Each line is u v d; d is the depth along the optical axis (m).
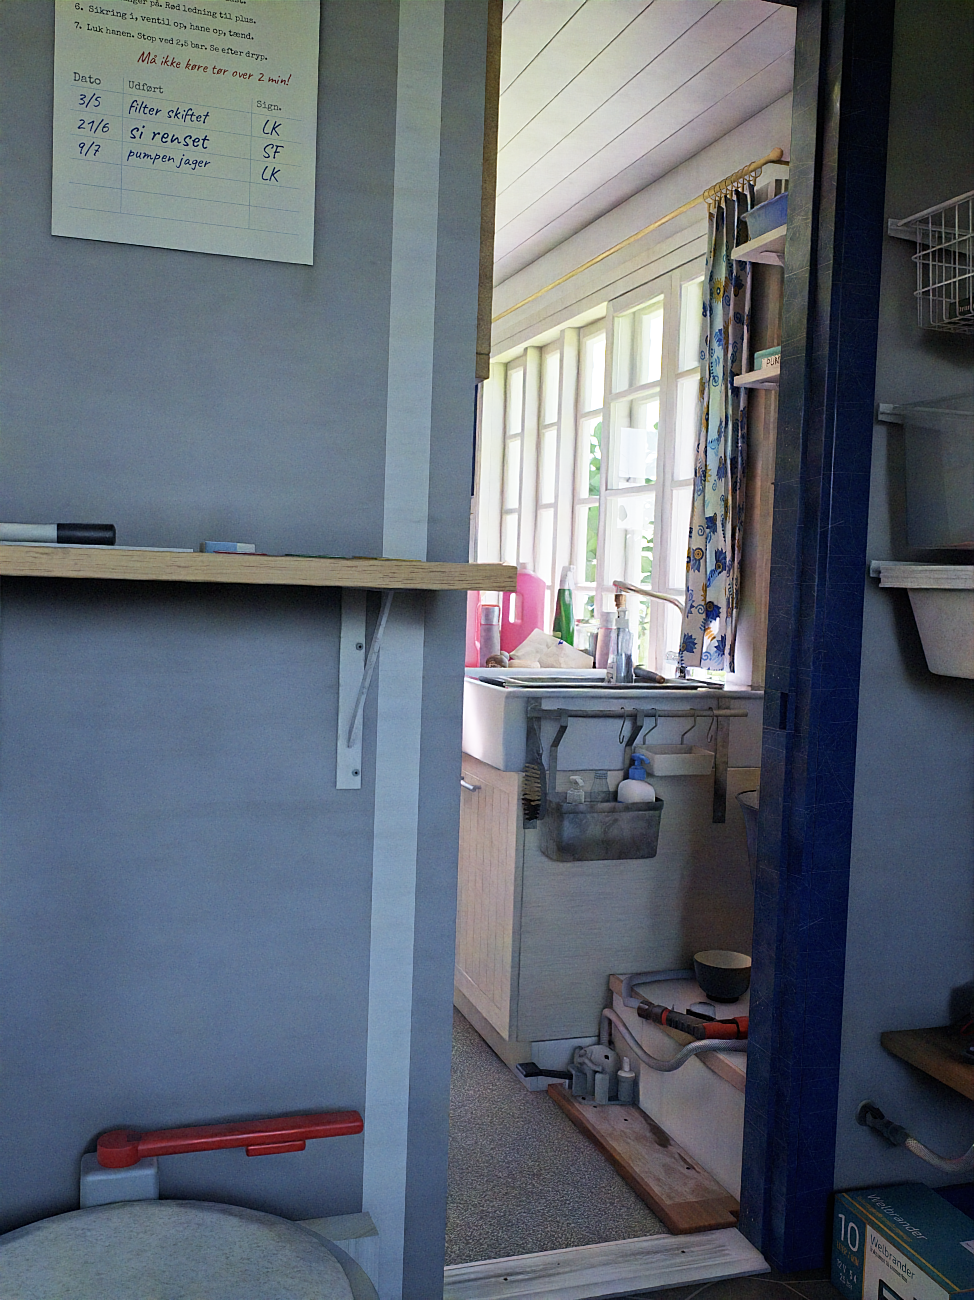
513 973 2.547
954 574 1.690
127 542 1.015
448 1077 1.133
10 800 0.998
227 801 1.054
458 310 1.091
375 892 1.100
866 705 1.920
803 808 1.886
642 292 3.405
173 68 0.999
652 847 2.503
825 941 1.909
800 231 1.899
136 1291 0.826
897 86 1.869
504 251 4.209
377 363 1.071
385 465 1.079
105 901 1.027
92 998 1.028
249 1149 1.015
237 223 1.023
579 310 3.814
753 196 2.758
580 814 2.441
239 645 1.049
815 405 1.873
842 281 1.846
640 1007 2.320
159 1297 0.821
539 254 4.232
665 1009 2.298
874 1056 1.965
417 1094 1.125
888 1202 1.877
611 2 2.386
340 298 1.058
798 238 1.904
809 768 1.880
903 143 1.878
